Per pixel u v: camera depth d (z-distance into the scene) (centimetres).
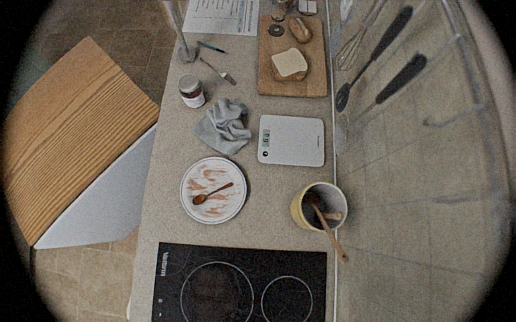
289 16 89.3
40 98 89.3
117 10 199.6
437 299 28.5
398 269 38.7
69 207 80.7
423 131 35.7
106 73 94.2
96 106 89.9
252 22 89.9
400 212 40.2
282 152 74.4
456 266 26.4
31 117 86.8
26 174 80.4
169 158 73.4
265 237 68.9
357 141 60.7
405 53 41.0
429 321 29.0
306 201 67.6
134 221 141.7
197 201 69.4
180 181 71.7
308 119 78.1
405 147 40.3
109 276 141.5
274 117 77.5
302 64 78.8
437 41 32.3
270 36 85.9
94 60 95.6
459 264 25.9
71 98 90.2
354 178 60.9
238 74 83.1
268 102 80.9
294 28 83.5
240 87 81.8
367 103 56.2
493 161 19.5
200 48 85.2
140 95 92.4
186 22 88.1
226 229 68.8
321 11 94.1
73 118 87.9
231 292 63.6
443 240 29.4
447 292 27.0
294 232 69.8
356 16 64.3
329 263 68.0
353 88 65.2
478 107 21.3
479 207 24.2
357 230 56.7
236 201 69.7
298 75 79.3
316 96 81.4
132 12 199.5
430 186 33.2
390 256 41.7
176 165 73.0
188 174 70.7
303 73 79.0
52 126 86.4
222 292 63.4
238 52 85.7
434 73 33.3
